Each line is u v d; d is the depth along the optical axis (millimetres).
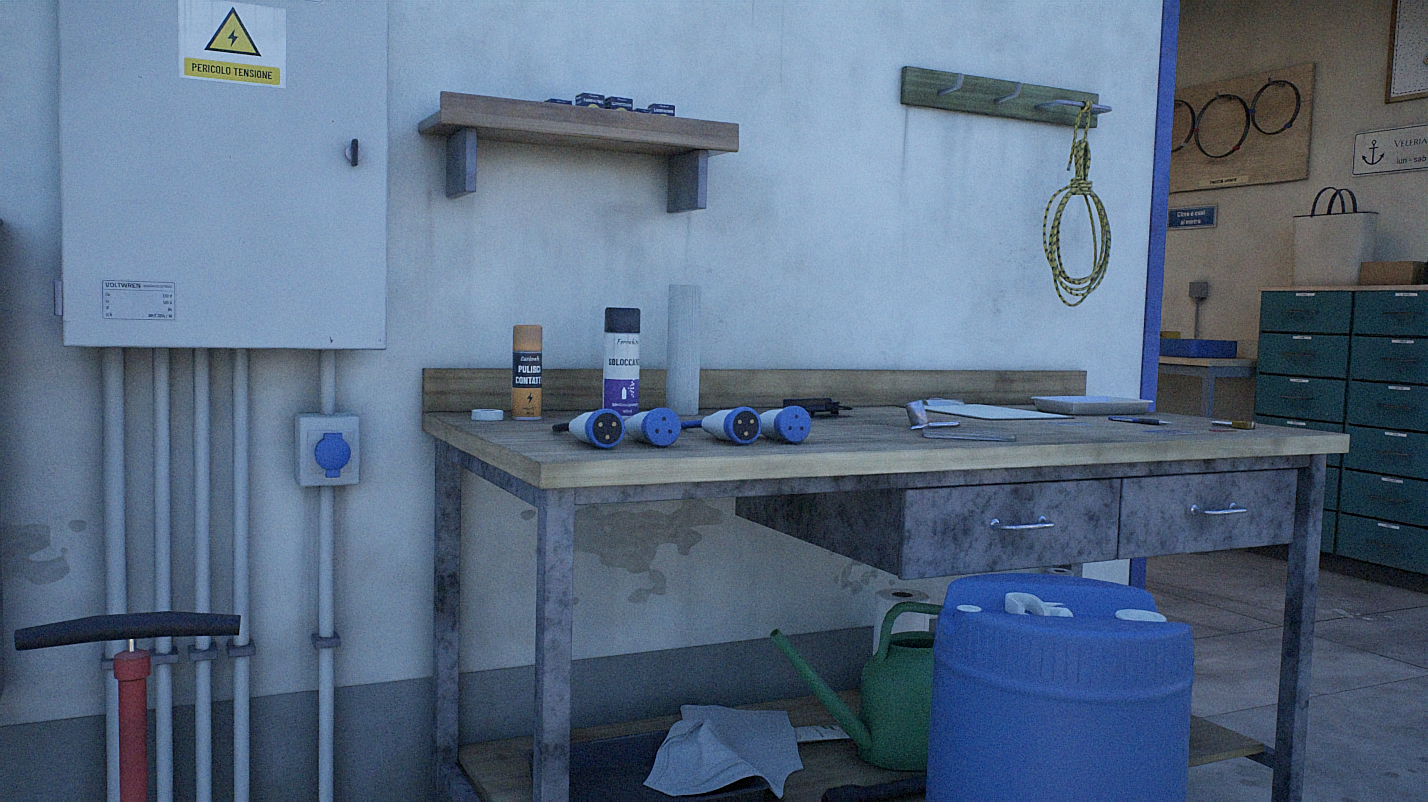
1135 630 1468
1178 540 2051
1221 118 5803
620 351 2043
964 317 2612
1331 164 5292
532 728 2228
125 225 1668
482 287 2115
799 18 2360
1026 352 2701
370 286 1828
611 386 2051
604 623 2280
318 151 1776
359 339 1827
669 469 1538
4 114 1763
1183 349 5415
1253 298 5671
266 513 1981
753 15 2313
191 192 1702
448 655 2081
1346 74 5222
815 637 2502
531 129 1956
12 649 1828
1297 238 5181
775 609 2454
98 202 1650
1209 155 5792
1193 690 3299
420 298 2067
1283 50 5509
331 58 1773
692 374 2153
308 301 1788
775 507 2148
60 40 1613
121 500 1842
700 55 2269
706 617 2381
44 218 1798
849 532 1922
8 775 1838
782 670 2471
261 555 1983
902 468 1708
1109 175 2770
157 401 1853
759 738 2167
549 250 2166
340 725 2064
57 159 1799
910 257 2532
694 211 2292
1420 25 4906
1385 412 4697
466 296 2103
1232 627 3999
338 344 1813
